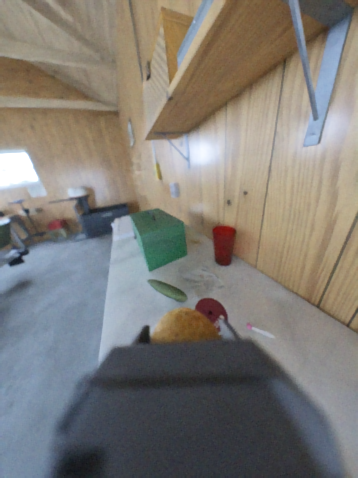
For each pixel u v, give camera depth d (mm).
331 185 253
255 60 259
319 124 244
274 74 289
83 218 2884
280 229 361
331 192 255
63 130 2912
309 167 275
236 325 309
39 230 3264
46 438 654
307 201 292
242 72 288
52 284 1730
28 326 1222
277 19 189
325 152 249
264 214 393
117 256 667
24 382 860
